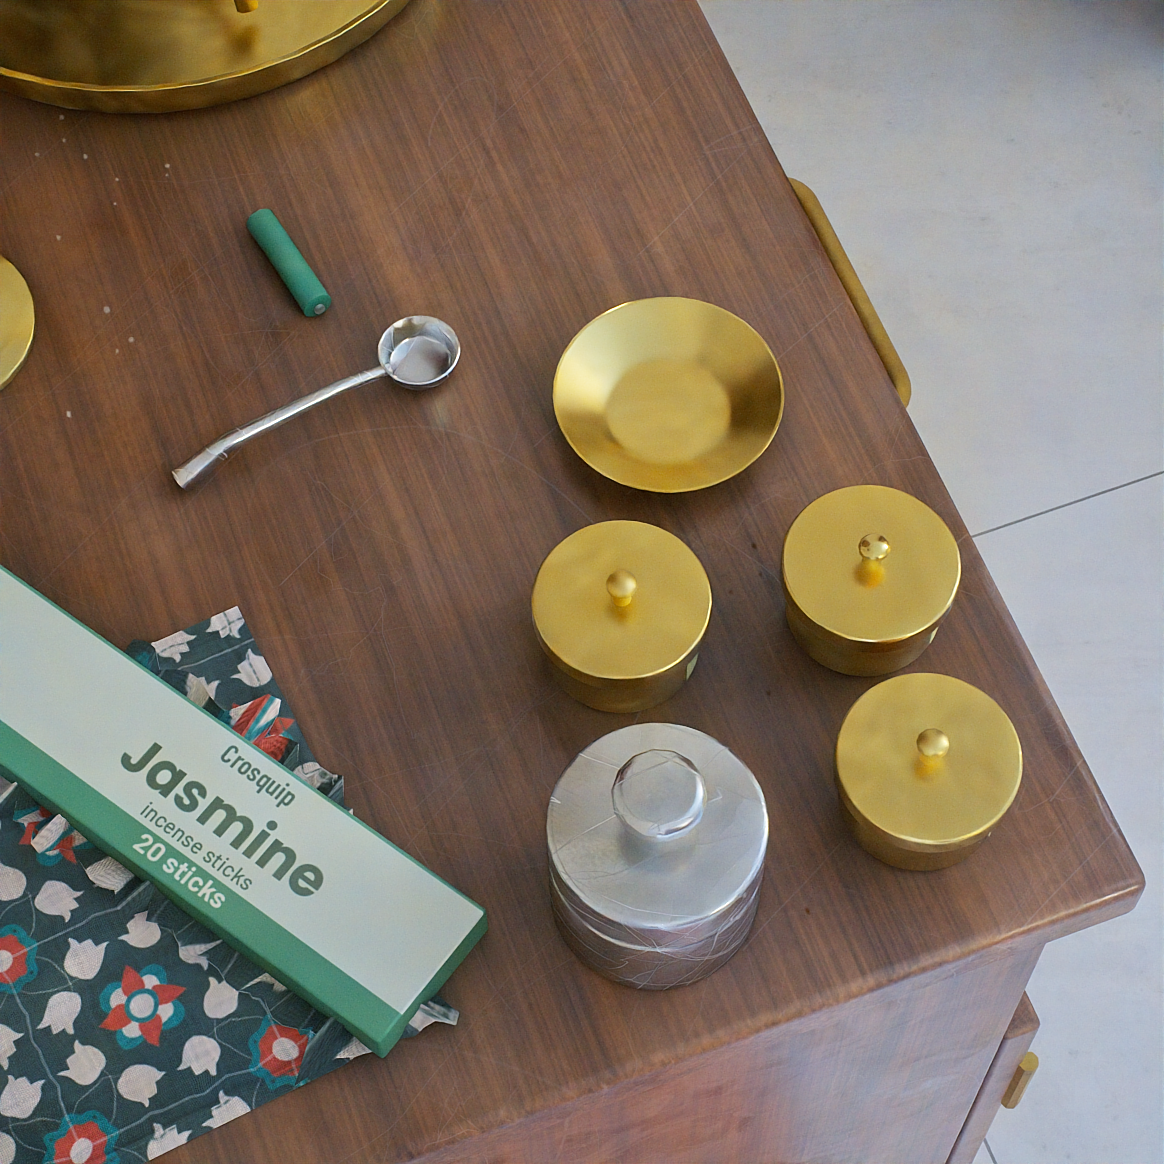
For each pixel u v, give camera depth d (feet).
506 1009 2.393
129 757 2.459
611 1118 2.586
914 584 2.480
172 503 2.654
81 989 2.402
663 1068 2.378
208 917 2.384
